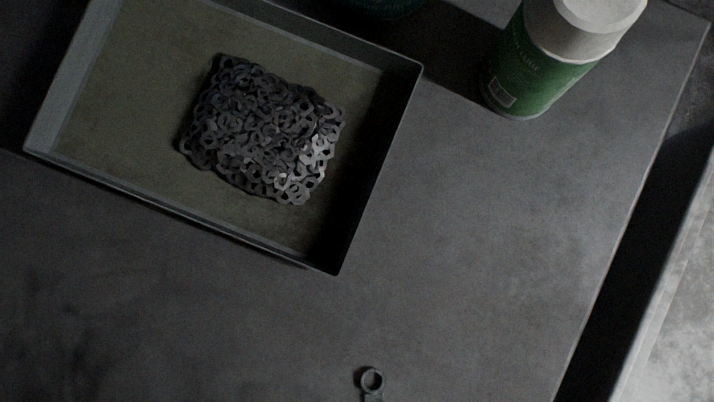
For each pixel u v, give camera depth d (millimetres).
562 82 590
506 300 684
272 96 674
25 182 685
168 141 690
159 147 689
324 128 682
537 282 687
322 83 700
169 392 667
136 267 679
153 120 692
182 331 674
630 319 729
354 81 701
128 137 690
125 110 692
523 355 679
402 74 696
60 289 675
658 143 706
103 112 692
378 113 699
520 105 660
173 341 672
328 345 676
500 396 674
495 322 682
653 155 704
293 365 673
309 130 671
